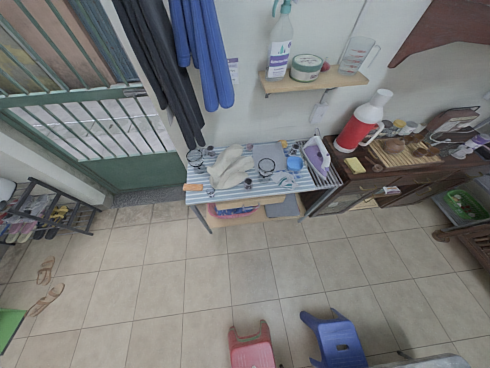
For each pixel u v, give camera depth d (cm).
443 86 96.9
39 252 155.2
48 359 115.6
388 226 161.7
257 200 98.4
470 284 134.3
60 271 146.0
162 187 189.2
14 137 104.3
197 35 40.0
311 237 157.5
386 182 106.6
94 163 143.7
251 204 102.7
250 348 91.3
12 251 156.2
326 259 146.7
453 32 58.3
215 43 42.0
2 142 98.5
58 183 130.9
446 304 127.6
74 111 280.2
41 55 253.5
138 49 39.9
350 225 163.0
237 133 108.7
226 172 97.0
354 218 166.9
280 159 106.6
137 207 178.7
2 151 98.1
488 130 140.8
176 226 166.2
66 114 275.9
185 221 168.9
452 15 58.1
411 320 122.9
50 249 156.5
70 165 139.2
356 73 73.4
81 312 129.7
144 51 42.8
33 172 116.7
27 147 110.5
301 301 130.6
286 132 113.4
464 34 55.8
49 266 147.2
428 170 99.8
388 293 132.2
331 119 108.3
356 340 99.5
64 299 134.6
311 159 104.0
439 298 129.7
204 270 144.0
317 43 70.4
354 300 130.2
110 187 175.5
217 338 119.7
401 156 101.4
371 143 107.9
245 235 159.8
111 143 234.9
